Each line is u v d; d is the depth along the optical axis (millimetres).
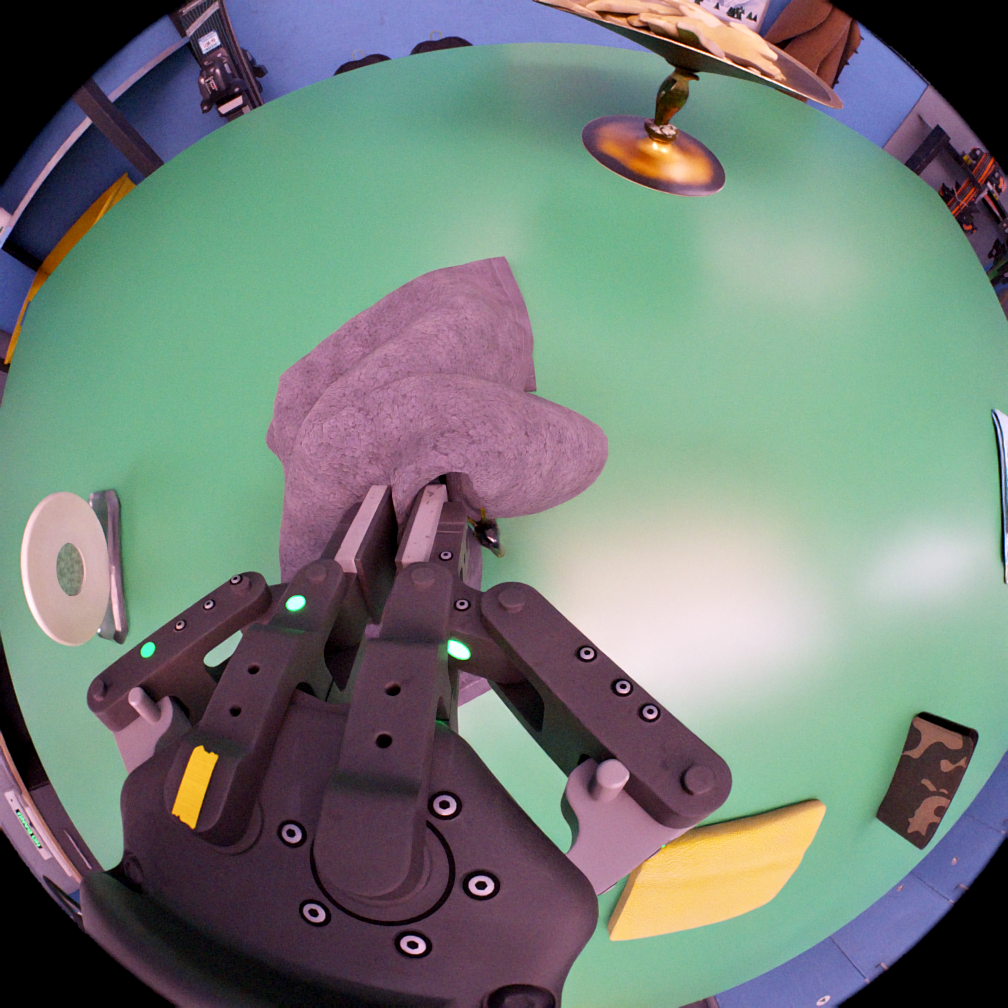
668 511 203
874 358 206
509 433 120
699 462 204
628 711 59
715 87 234
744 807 186
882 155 231
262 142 239
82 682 204
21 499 222
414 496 117
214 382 216
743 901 160
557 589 201
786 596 197
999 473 192
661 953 172
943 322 207
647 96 230
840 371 206
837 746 186
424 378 122
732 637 197
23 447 228
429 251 218
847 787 181
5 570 218
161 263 230
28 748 397
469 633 80
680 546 201
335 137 233
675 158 215
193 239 230
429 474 109
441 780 51
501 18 384
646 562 201
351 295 217
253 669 59
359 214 222
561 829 190
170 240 232
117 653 205
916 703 183
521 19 389
